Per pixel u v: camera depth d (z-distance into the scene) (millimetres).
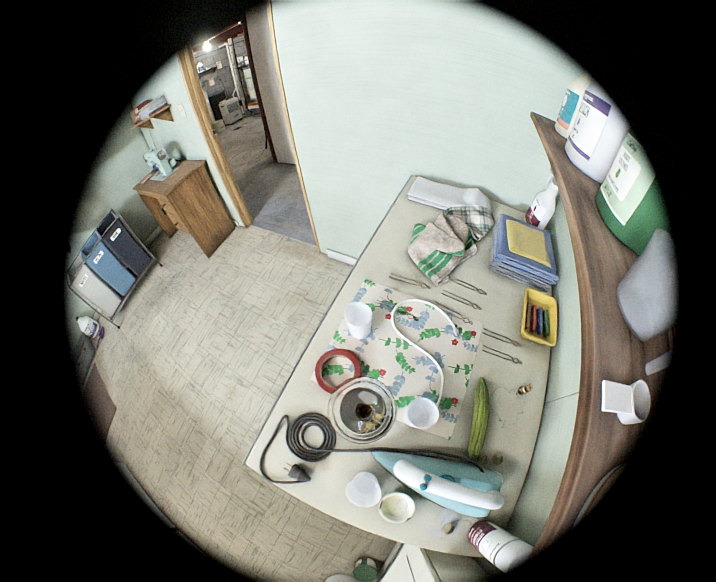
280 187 2399
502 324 596
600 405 117
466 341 574
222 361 1400
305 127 990
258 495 971
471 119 690
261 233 2015
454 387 515
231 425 1184
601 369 131
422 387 519
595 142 244
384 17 466
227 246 1952
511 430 451
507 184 828
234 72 3713
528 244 639
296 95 850
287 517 914
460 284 663
